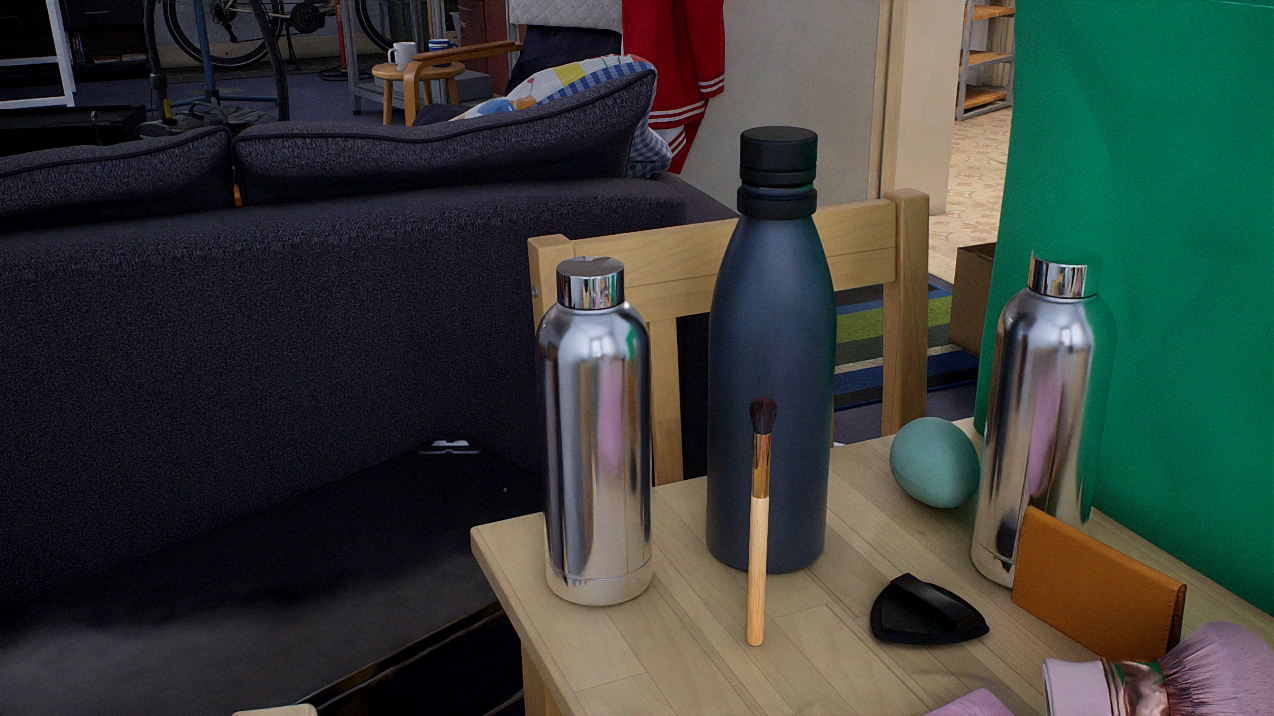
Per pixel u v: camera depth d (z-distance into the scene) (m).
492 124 1.968
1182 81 0.715
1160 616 0.645
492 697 1.490
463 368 1.968
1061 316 0.682
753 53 3.612
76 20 6.764
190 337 1.791
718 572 0.774
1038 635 0.708
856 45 3.614
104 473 1.820
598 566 0.725
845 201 3.805
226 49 7.501
